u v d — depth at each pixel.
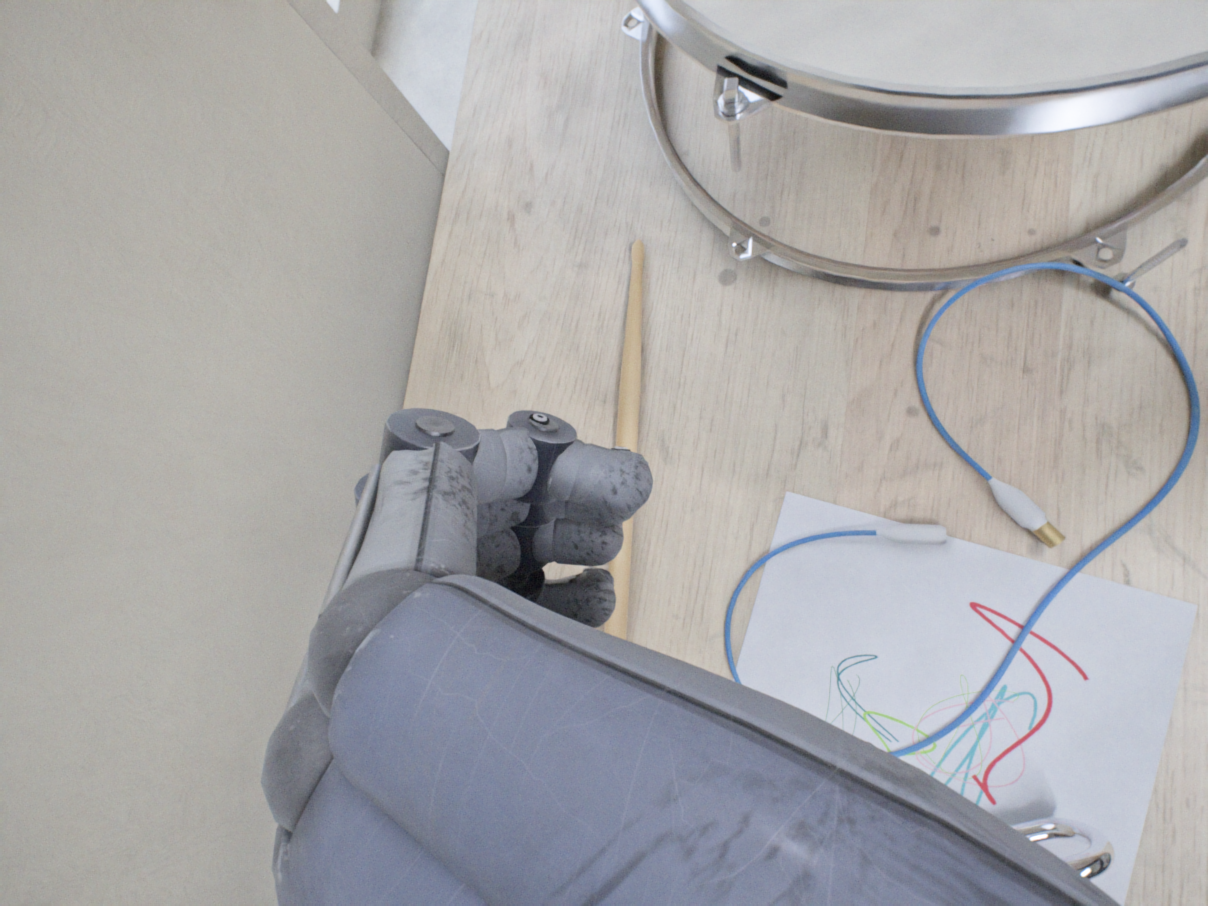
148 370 0.322
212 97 0.338
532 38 0.445
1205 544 0.293
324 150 0.421
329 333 0.447
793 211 0.373
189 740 0.373
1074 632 0.303
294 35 0.386
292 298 0.409
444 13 0.619
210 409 0.360
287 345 0.410
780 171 0.378
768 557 0.345
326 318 0.442
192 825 0.382
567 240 0.414
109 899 0.336
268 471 0.407
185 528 0.353
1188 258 0.311
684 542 0.364
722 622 0.352
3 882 0.285
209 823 0.395
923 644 0.320
